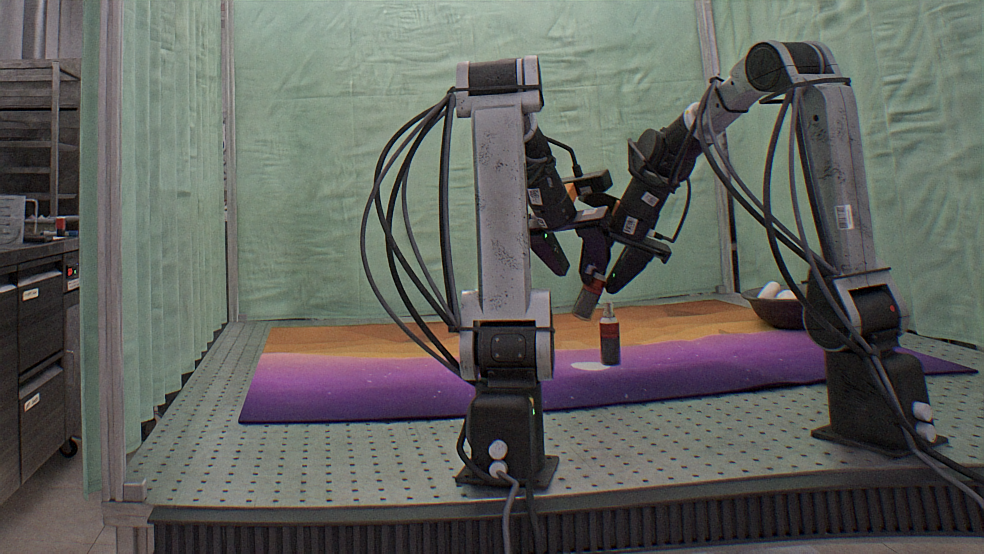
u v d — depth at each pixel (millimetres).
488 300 769
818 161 783
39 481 2464
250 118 1882
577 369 1106
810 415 794
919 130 1132
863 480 623
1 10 4067
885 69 1193
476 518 633
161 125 1182
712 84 937
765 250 1579
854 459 662
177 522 646
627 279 1091
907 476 624
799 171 1447
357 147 1843
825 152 775
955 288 1058
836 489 616
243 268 1793
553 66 1880
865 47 1262
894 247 1181
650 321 1427
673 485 653
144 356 975
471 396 1014
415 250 813
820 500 616
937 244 1091
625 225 1066
